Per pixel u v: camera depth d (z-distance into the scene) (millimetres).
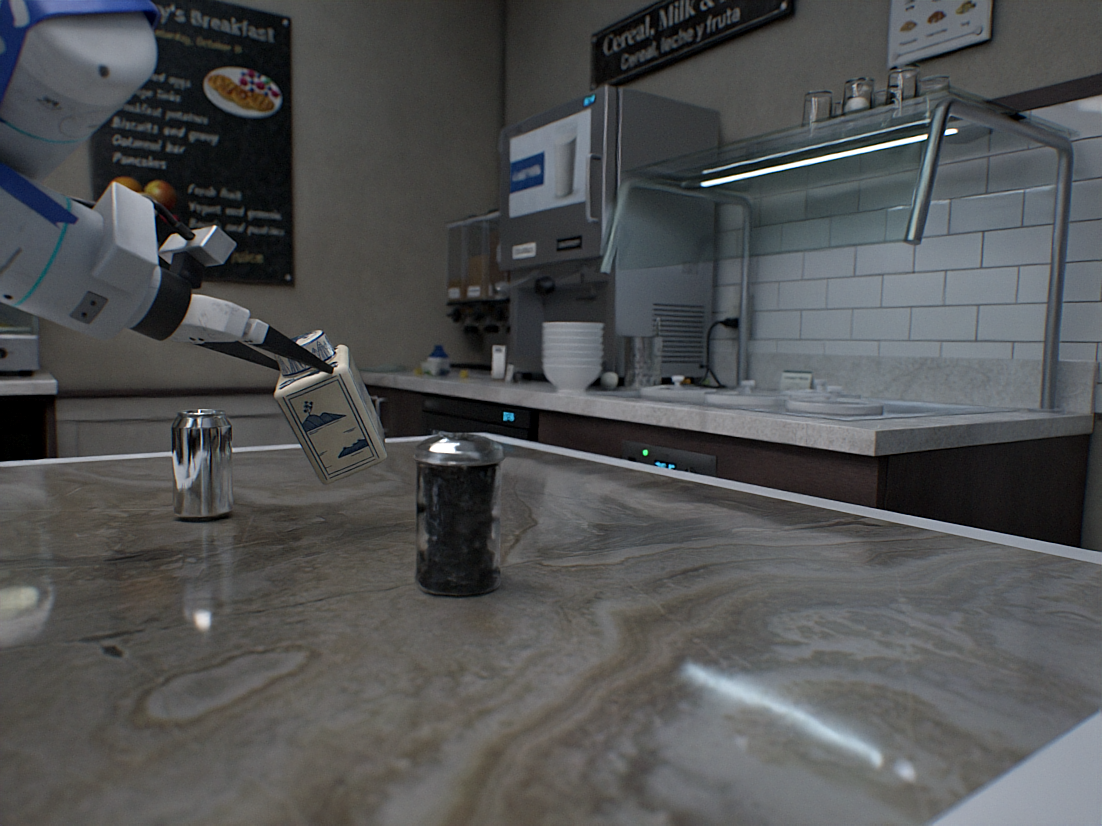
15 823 350
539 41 3021
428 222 3113
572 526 940
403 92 3010
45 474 1218
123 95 577
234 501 1045
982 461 1299
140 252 631
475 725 448
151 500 1041
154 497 1061
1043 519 1438
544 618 624
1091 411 1500
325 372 801
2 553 778
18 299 619
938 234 1754
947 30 1700
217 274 2680
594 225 2051
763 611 651
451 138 3137
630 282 2086
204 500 921
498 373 2268
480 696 485
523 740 432
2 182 586
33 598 648
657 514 1016
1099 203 1493
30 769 394
